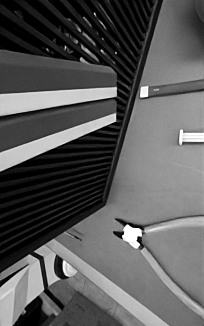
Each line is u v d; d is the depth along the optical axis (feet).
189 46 0.542
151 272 0.711
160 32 0.581
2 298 1.301
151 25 0.556
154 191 0.663
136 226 0.709
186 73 0.555
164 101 0.602
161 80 0.598
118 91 0.546
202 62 0.529
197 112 0.553
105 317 4.449
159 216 0.664
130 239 0.709
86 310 4.554
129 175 0.710
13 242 0.390
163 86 0.579
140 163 0.679
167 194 0.638
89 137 0.496
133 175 0.701
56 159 0.488
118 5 0.403
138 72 0.596
